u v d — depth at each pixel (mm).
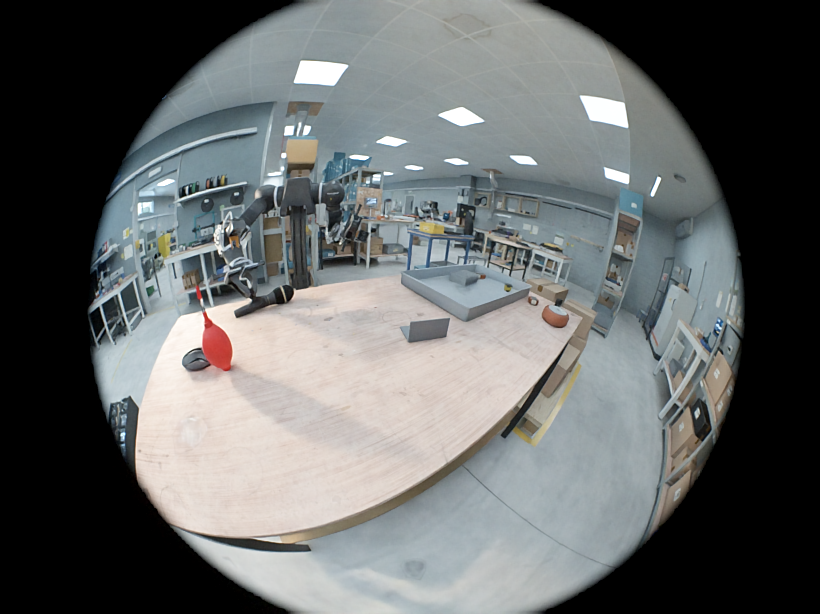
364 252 3840
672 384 803
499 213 6905
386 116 2619
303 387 275
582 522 361
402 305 570
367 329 445
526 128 2166
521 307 655
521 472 786
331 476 165
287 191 626
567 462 776
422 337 426
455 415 269
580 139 1708
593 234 4307
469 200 7534
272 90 1065
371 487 163
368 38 586
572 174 3358
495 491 703
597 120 1001
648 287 3075
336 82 1343
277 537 312
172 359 207
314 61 780
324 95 1631
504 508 604
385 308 543
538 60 556
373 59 968
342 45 628
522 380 340
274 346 344
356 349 380
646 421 812
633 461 551
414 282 653
